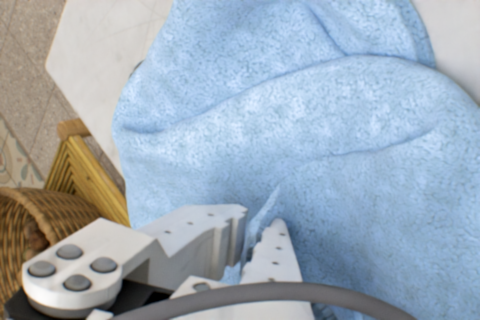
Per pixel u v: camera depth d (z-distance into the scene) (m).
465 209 0.246
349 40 0.288
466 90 0.265
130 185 0.331
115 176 1.959
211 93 0.309
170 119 0.319
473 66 0.262
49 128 2.115
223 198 0.312
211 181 0.307
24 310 0.213
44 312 0.211
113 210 1.387
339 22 0.286
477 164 0.243
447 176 0.244
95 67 0.399
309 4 0.294
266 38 0.301
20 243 1.505
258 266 0.249
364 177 0.262
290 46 0.299
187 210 0.277
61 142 1.455
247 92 0.296
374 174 0.258
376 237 0.268
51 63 0.424
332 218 0.283
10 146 2.263
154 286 0.227
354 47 0.287
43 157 2.160
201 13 0.288
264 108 0.291
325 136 0.282
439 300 0.261
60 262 0.219
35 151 2.181
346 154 0.277
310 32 0.293
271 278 0.244
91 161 1.416
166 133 0.306
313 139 0.285
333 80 0.276
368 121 0.269
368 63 0.271
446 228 0.250
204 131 0.299
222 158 0.300
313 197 0.284
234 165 0.301
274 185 0.302
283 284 0.191
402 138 0.262
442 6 0.266
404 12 0.271
